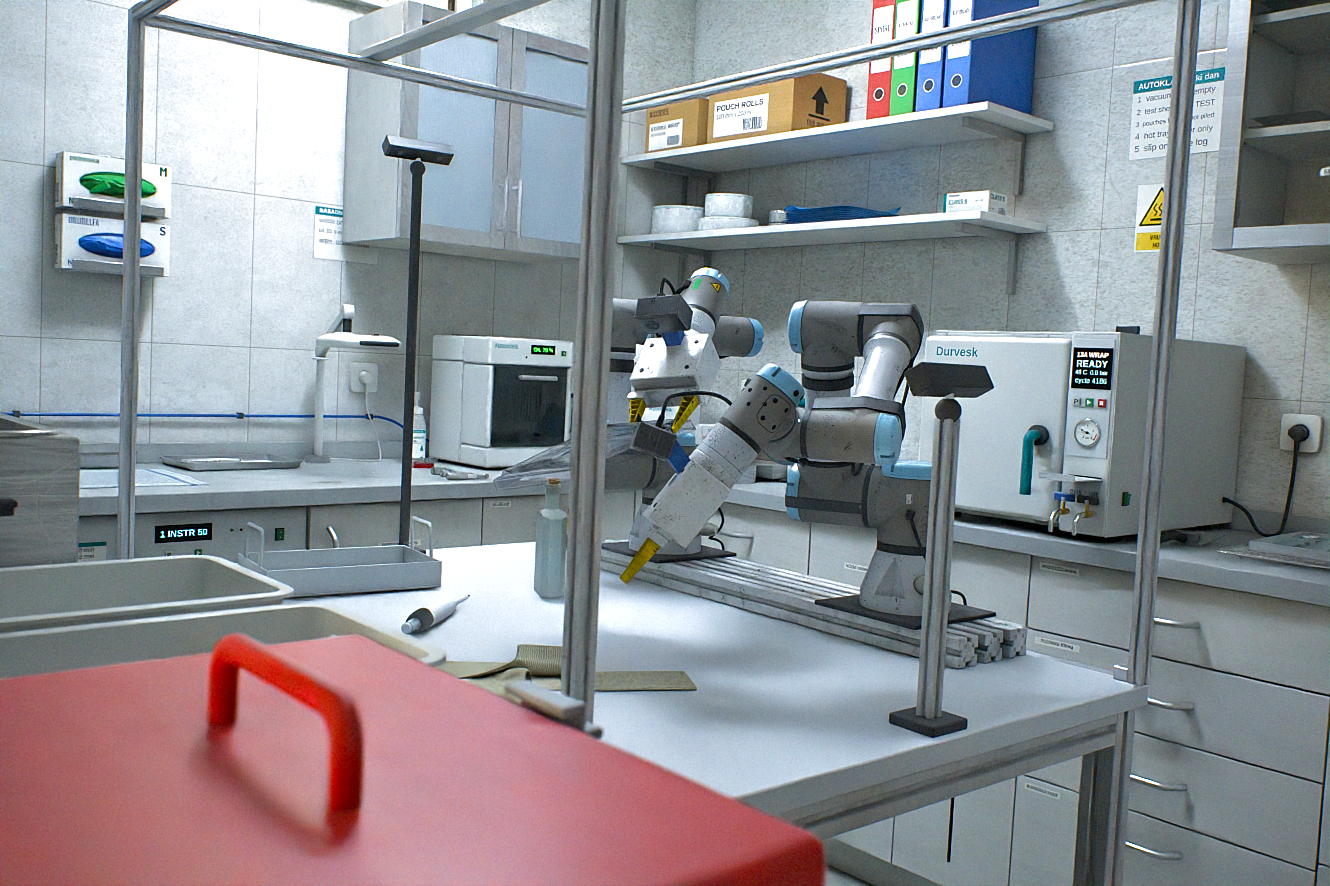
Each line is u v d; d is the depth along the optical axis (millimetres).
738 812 413
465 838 380
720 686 1376
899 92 3029
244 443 3087
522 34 3201
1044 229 3034
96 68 2798
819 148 3431
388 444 3365
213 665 478
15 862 347
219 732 470
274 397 3152
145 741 456
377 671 570
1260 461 2648
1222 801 2120
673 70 3987
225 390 3063
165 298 2945
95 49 2793
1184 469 2497
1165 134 2805
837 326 1591
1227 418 2618
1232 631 2106
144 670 552
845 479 1657
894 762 1164
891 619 1577
